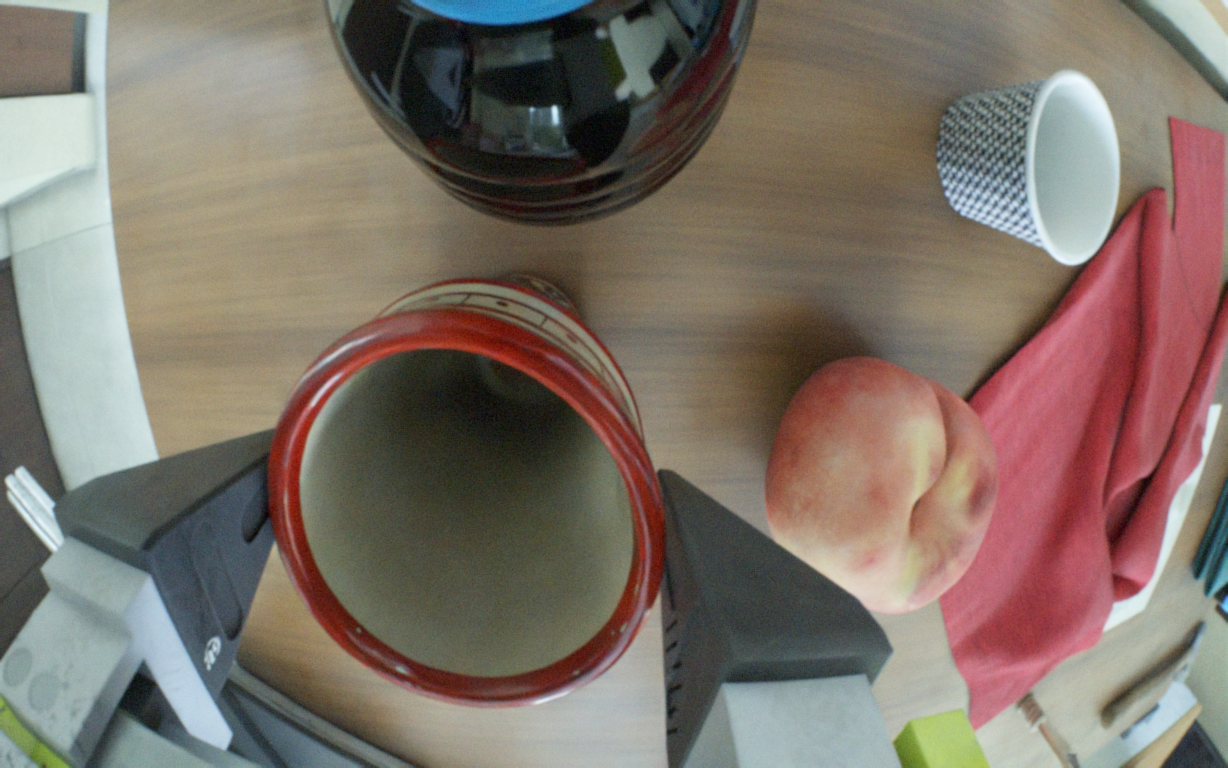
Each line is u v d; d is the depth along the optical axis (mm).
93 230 832
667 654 86
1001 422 215
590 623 104
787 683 59
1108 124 113
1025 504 235
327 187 174
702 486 221
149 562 52
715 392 206
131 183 164
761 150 176
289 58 156
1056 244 140
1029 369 203
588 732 276
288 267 183
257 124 163
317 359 78
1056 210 149
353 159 171
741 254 188
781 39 162
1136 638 325
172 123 158
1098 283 185
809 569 78
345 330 192
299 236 179
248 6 146
